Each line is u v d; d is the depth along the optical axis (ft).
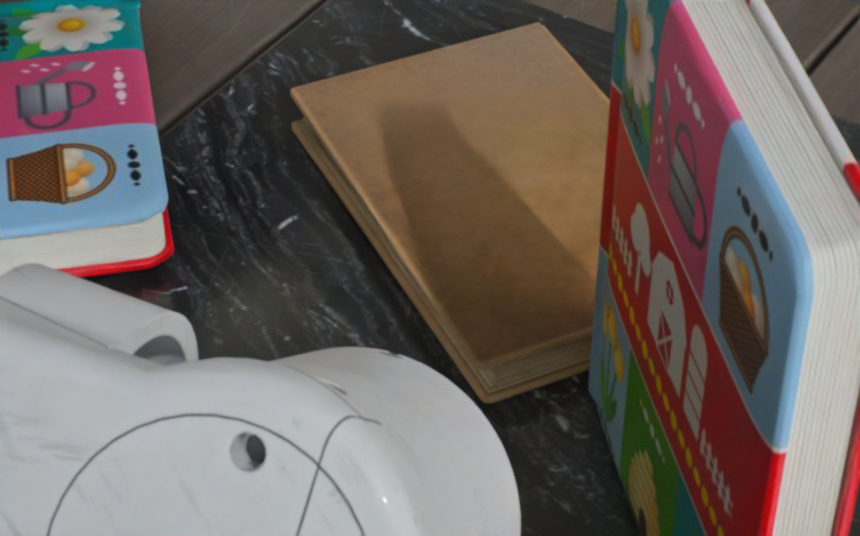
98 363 1.283
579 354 2.543
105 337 1.397
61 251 2.631
